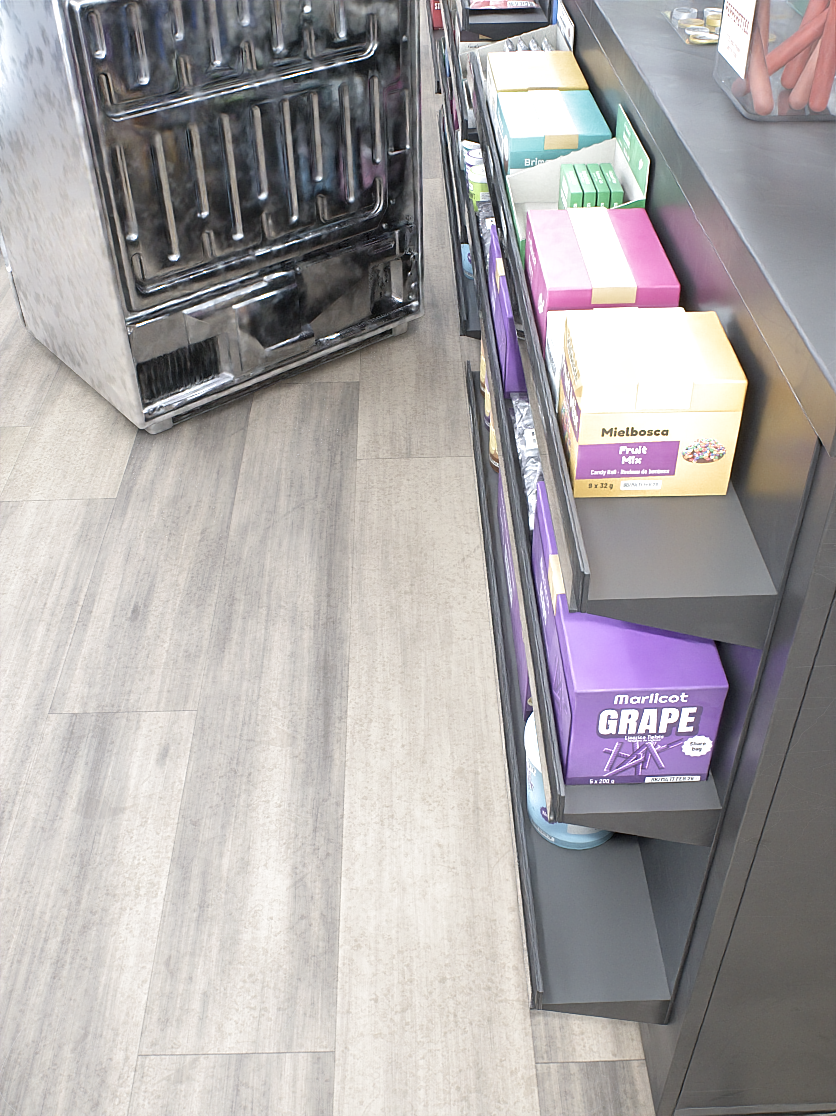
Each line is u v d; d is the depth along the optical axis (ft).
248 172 6.845
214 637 5.896
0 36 6.327
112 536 6.589
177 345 7.169
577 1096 3.978
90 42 5.825
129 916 4.592
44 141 6.463
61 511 6.792
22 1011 4.268
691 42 3.500
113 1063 4.102
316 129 7.029
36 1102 3.990
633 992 3.359
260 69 6.546
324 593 6.154
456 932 4.509
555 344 2.760
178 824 4.954
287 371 7.927
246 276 7.284
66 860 4.812
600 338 2.499
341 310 7.923
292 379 7.969
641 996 3.349
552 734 2.840
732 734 2.626
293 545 6.489
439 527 6.596
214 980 4.361
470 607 6.042
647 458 2.472
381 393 7.794
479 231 5.392
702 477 2.506
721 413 2.397
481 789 5.077
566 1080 4.025
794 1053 3.380
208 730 5.386
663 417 2.403
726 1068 3.433
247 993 4.316
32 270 7.651
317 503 6.804
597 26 3.920
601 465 2.484
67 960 4.437
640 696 2.590
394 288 8.223
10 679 5.678
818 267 2.204
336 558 6.389
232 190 6.864
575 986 3.379
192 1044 4.157
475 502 6.781
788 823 2.616
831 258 2.236
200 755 5.264
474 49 6.638
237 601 6.116
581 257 3.046
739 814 2.626
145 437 7.417
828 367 1.897
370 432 7.409
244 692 5.580
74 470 7.133
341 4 6.690
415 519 6.660
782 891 2.801
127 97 6.106
